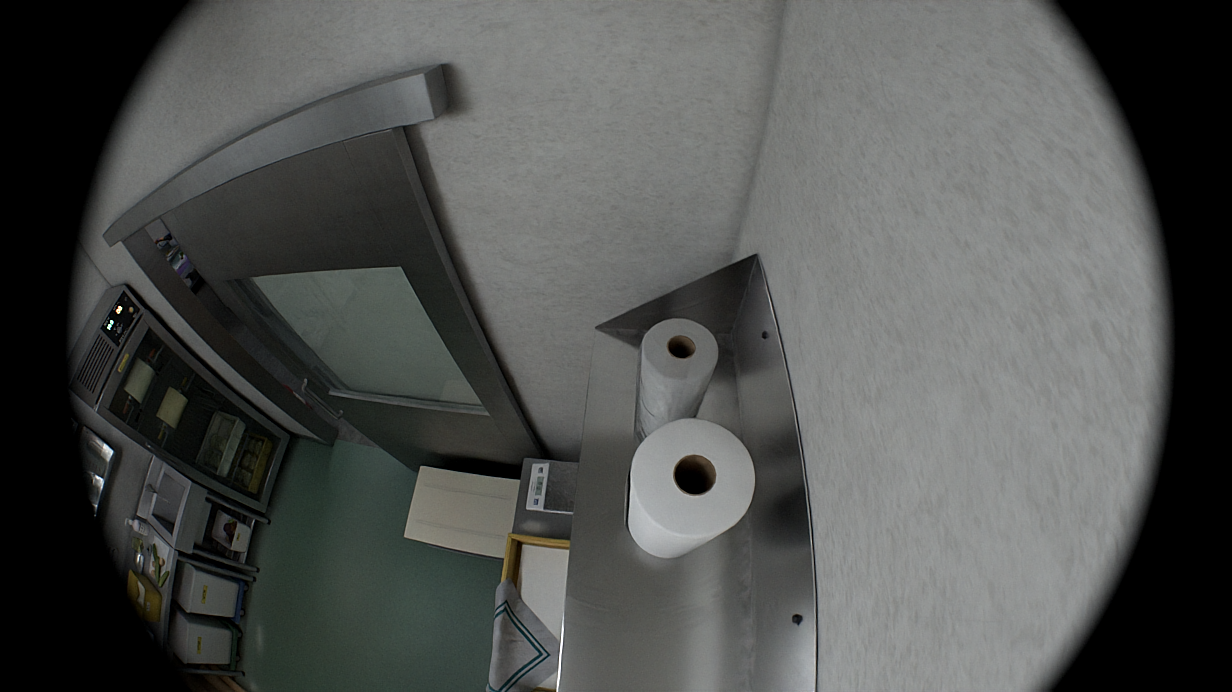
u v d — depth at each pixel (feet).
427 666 4.693
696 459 1.122
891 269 0.737
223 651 3.176
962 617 0.356
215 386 4.710
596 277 2.575
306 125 1.373
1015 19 0.212
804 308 1.255
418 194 1.887
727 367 2.171
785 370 1.385
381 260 2.269
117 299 2.327
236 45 0.966
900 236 0.693
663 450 1.114
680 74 1.457
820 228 1.113
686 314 2.197
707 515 0.991
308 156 1.567
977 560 0.374
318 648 4.431
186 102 1.094
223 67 1.038
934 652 0.382
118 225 1.519
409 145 1.761
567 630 1.352
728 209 2.056
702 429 1.152
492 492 5.576
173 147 1.324
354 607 5.167
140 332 2.853
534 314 2.932
